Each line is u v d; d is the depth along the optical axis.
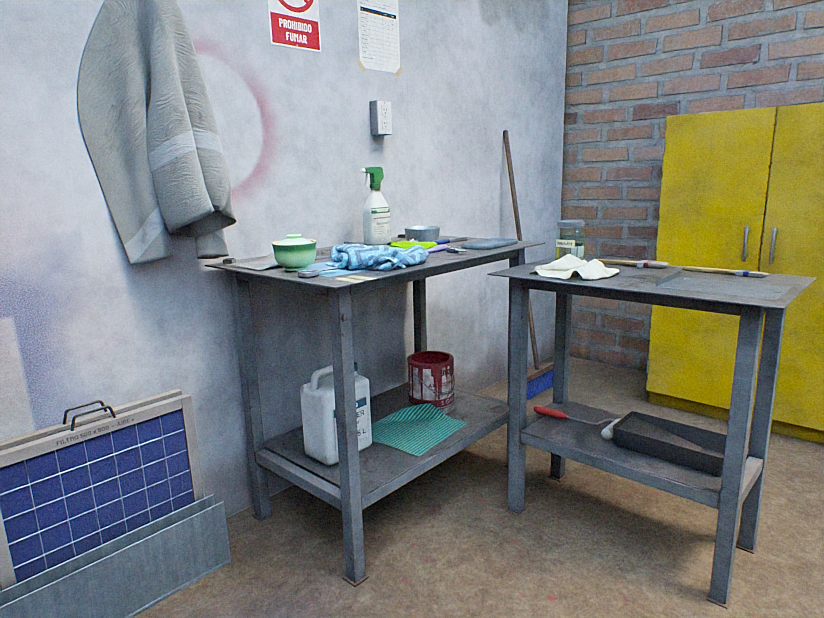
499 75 2.647
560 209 3.251
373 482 1.598
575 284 1.495
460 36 2.407
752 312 1.269
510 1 2.631
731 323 2.354
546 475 2.082
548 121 3.023
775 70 2.447
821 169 2.053
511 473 1.830
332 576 1.591
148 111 1.452
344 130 2.018
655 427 1.695
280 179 1.851
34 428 1.424
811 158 2.067
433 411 2.008
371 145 2.122
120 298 1.533
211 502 1.654
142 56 1.433
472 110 2.536
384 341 2.321
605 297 1.500
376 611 1.459
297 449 1.805
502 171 2.773
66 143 1.389
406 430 1.912
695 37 2.627
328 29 1.909
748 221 2.241
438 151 2.405
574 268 1.610
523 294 1.678
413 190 2.325
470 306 2.731
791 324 2.209
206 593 1.541
